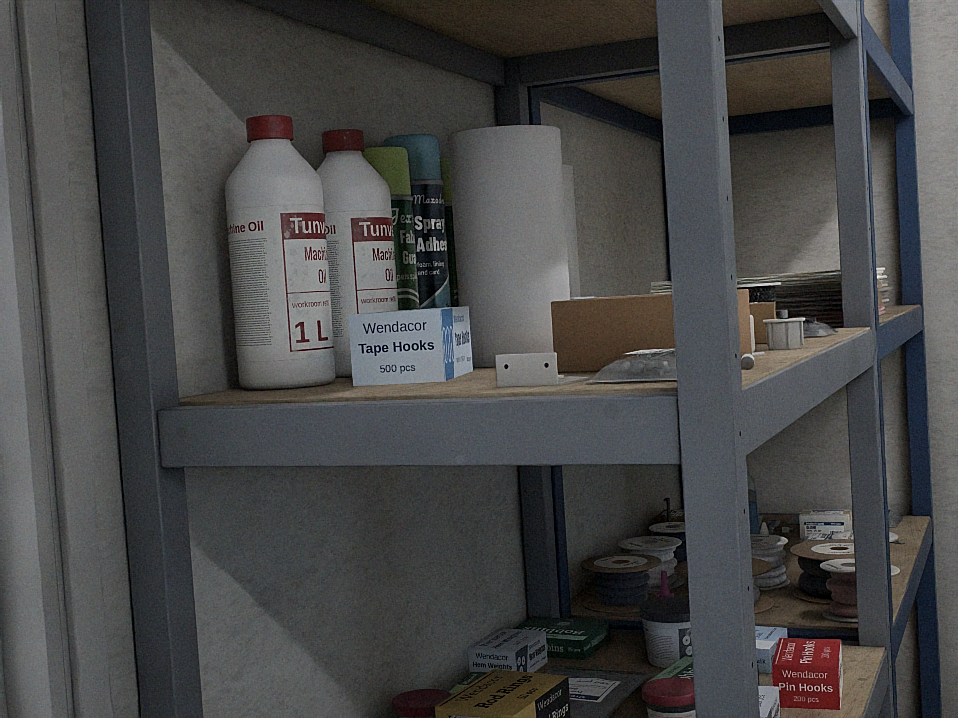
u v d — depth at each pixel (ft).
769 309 4.251
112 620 3.173
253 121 3.518
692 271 2.584
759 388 2.860
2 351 2.946
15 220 2.919
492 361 3.913
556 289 3.937
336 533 4.216
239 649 3.676
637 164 7.759
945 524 7.862
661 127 8.068
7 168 2.903
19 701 3.005
